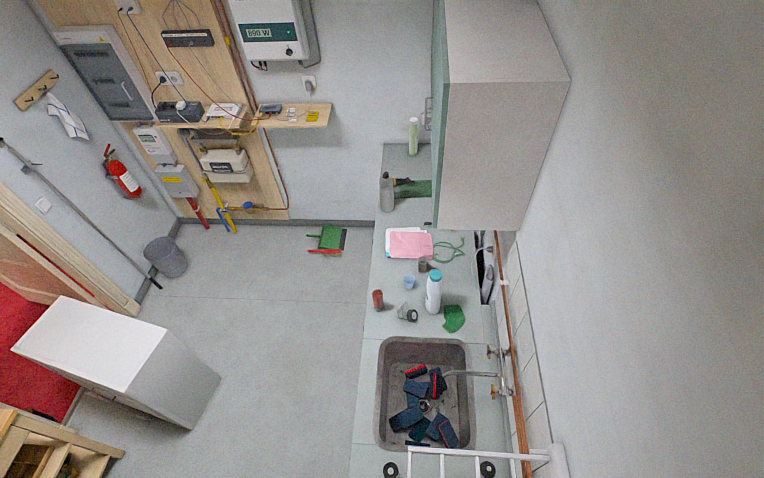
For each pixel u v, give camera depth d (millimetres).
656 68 646
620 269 744
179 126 2462
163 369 2116
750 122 461
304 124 2387
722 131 503
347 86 2416
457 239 2168
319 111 2464
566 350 997
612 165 784
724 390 490
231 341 2851
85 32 2163
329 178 3041
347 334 2833
